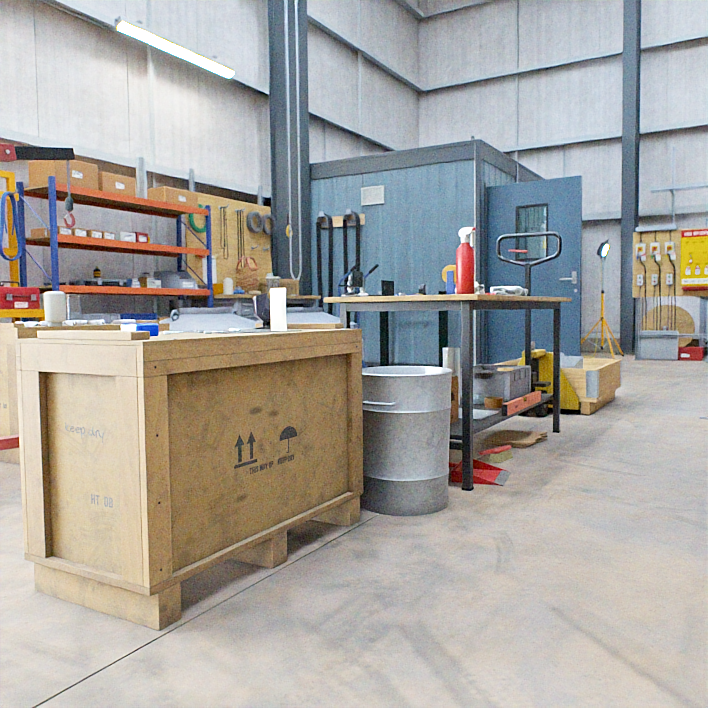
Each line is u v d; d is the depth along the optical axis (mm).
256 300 2257
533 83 11335
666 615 1572
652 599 1659
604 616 1570
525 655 1398
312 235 8336
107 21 6202
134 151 6751
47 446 1681
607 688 1273
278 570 1876
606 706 1216
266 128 8569
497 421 3046
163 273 6541
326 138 9774
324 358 2127
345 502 2247
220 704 1236
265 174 8569
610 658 1382
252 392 1822
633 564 1886
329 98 9823
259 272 8087
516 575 1818
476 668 1350
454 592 1713
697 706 1213
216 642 1468
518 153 11528
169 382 1561
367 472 2411
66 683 1312
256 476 1843
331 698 1251
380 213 7829
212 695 1265
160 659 1399
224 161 7900
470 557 1954
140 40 6762
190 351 1590
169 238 7178
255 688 1287
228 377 1737
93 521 1611
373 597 1689
